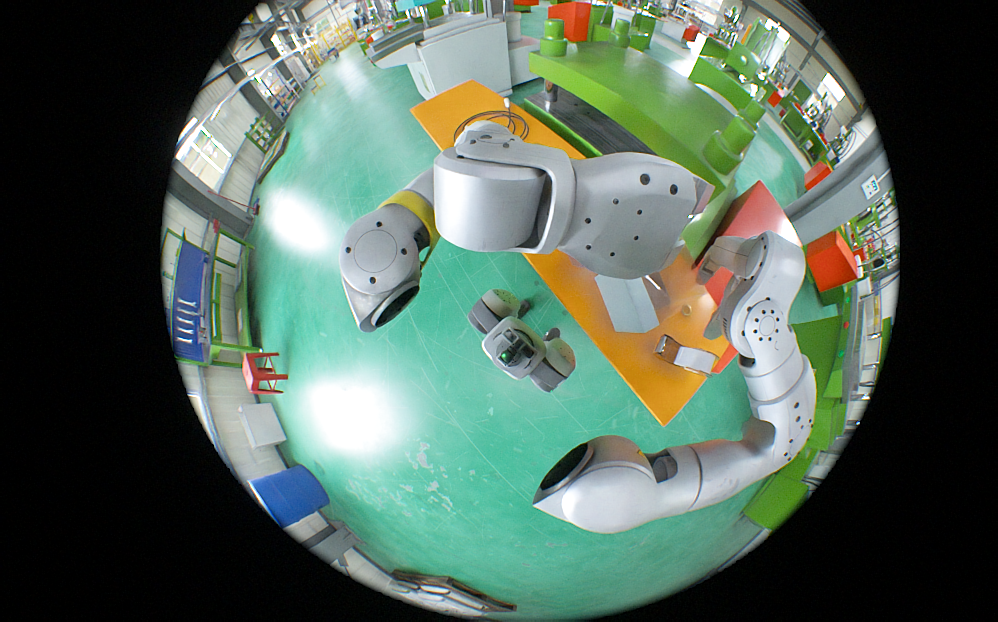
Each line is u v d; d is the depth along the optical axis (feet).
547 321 3.906
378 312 0.450
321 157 6.024
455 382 3.537
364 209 4.877
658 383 0.955
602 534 1.953
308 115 8.432
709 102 1.101
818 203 2.226
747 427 0.297
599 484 0.267
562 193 0.293
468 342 3.797
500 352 1.302
